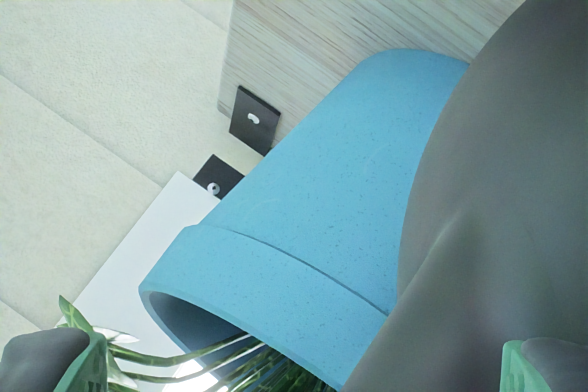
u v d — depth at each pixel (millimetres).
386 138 394
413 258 232
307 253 365
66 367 124
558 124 191
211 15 668
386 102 408
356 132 401
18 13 648
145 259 603
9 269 596
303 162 400
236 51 540
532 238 189
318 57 489
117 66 645
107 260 600
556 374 123
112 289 595
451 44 411
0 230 602
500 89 213
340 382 341
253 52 528
